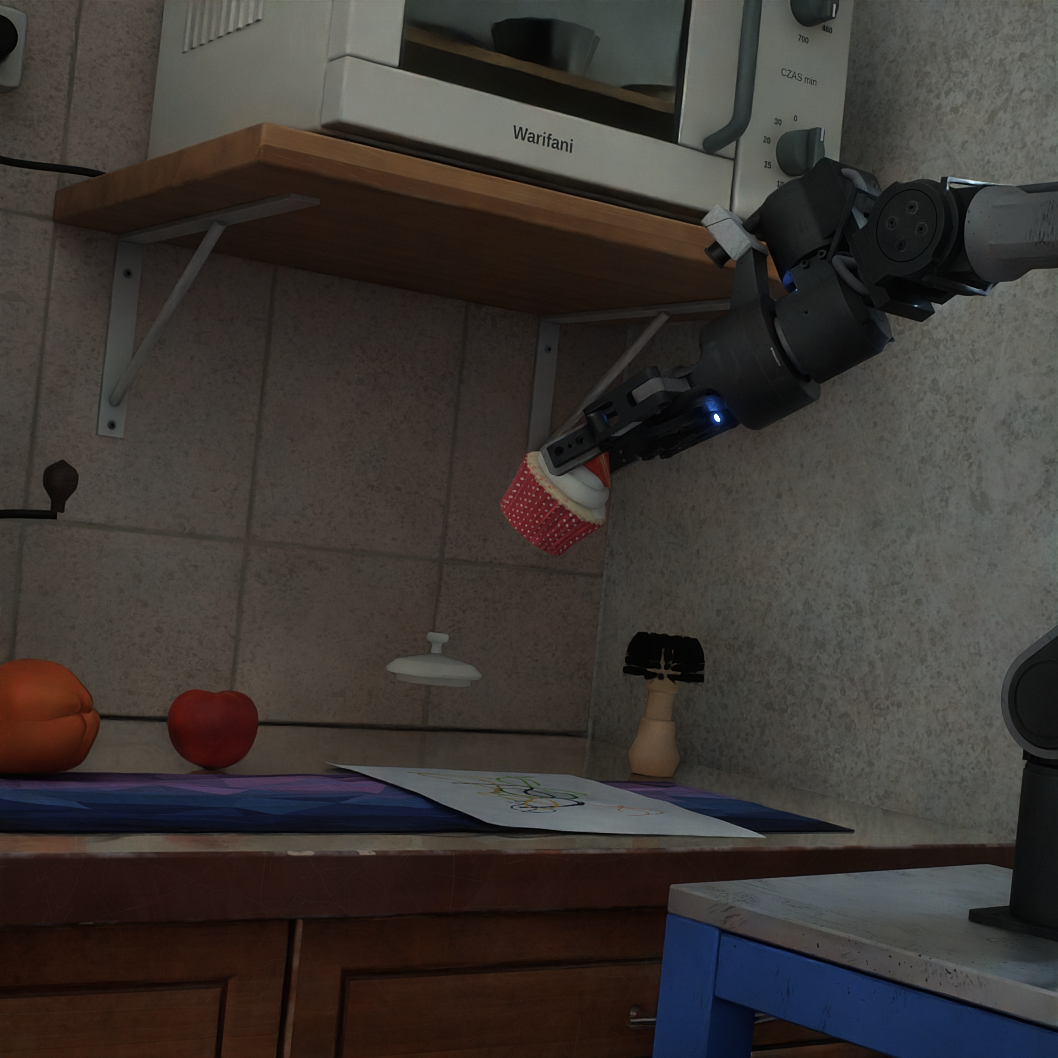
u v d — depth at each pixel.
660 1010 0.982
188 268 1.419
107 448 1.539
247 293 1.606
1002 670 1.416
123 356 1.538
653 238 1.356
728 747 1.675
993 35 1.484
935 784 1.462
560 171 1.320
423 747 1.571
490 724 1.772
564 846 1.106
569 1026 1.128
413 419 1.707
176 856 0.953
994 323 1.456
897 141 1.565
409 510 1.709
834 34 1.465
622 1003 1.151
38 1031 0.935
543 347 1.781
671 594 1.764
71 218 1.473
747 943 0.942
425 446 1.716
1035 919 0.946
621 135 1.349
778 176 1.438
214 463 1.595
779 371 1.098
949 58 1.523
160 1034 0.974
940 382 1.498
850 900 0.990
